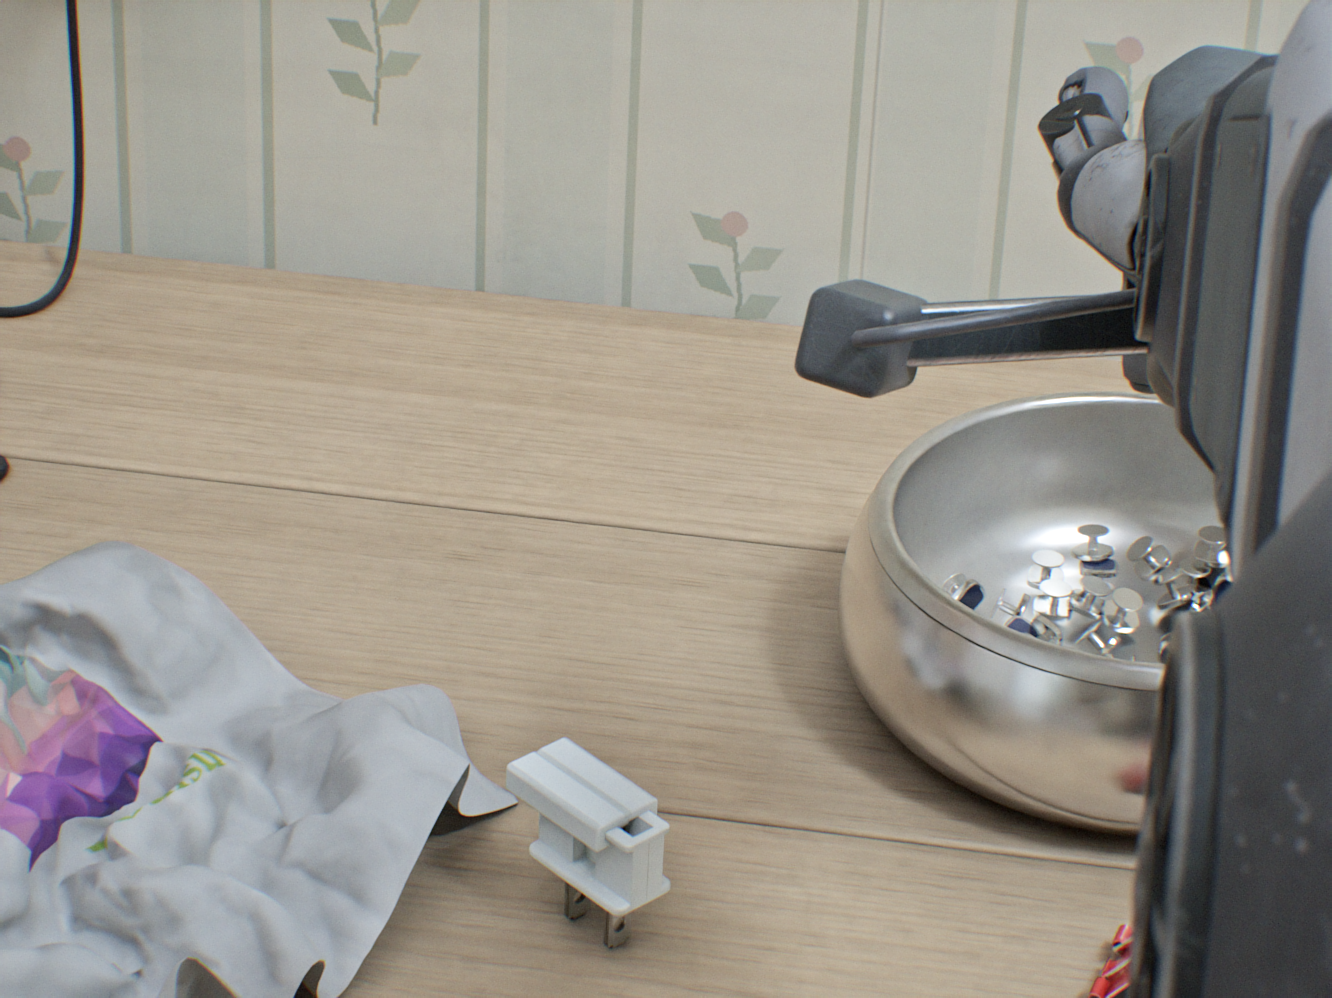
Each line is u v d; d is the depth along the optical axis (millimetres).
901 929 945
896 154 1234
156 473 1137
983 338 675
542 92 1242
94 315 1226
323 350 1212
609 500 1133
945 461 1063
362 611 1069
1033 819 991
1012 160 1229
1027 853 978
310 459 1147
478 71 1242
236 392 1183
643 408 1186
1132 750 954
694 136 1242
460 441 1162
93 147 1279
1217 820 245
